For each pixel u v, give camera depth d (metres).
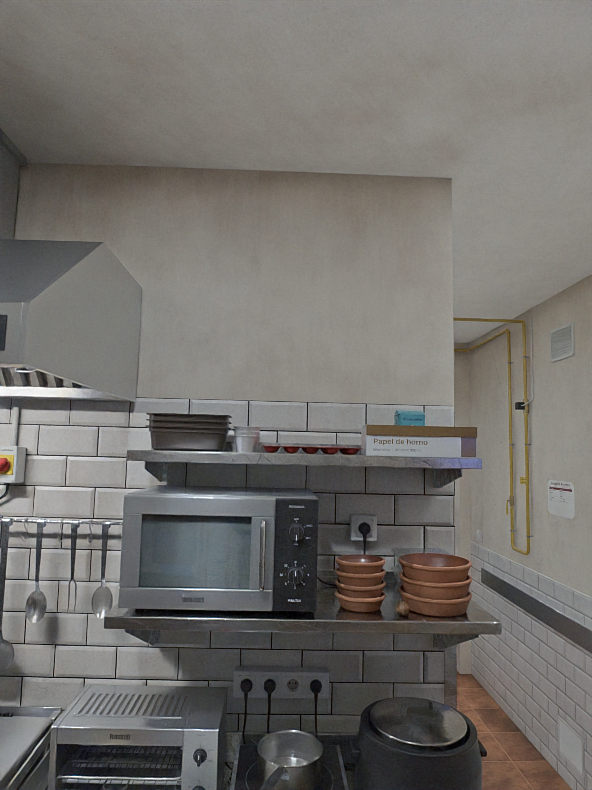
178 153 1.785
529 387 3.544
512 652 3.651
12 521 1.665
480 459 1.494
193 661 1.691
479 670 4.225
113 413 1.768
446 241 1.874
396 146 1.713
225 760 1.641
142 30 1.252
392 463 1.486
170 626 1.307
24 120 1.614
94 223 1.843
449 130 1.618
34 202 1.845
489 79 1.389
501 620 3.849
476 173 1.863
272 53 1.319
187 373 1.797
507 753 3.221
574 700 2.874
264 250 1.851
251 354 1.810
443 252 1.870
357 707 1.691
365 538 1.688
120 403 1.772
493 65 1.338
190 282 1.831
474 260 2.703
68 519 1.729
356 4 1.165
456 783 1.227
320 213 1.871
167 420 1.571
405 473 1.775
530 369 3.537
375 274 1.854
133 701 1.520
